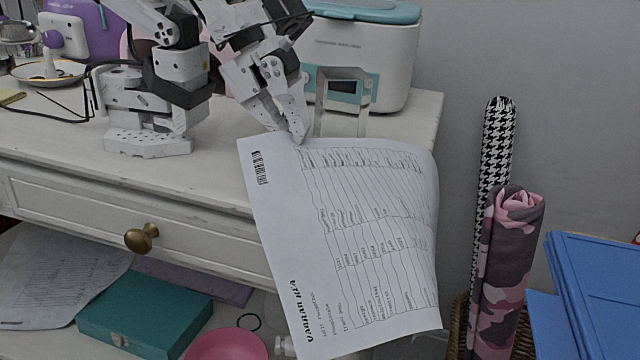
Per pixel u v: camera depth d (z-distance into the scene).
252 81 0.406
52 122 0.518
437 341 1.057
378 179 0.424
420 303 0.341
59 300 0.878
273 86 0.398
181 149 0.467
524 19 0.701
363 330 0.352
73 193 0.492
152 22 0.401
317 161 0.427
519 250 0.538
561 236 0.352
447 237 0.933
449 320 1.038
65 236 1.049
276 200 0.399
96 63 0.461
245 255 0.452
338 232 0.378
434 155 0.855
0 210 0.565
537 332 0.282
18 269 0.945
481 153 0.757
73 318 0.813
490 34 0.726
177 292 0.858
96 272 0.951
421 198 0.433
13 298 0.876
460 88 0.781
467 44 0.744
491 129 0.724
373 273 0.362
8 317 0.835
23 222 1.086
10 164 0.503
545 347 0.272
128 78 0.449
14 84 0.616
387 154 0.464
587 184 0.792
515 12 0.700
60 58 0.735
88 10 0.664
